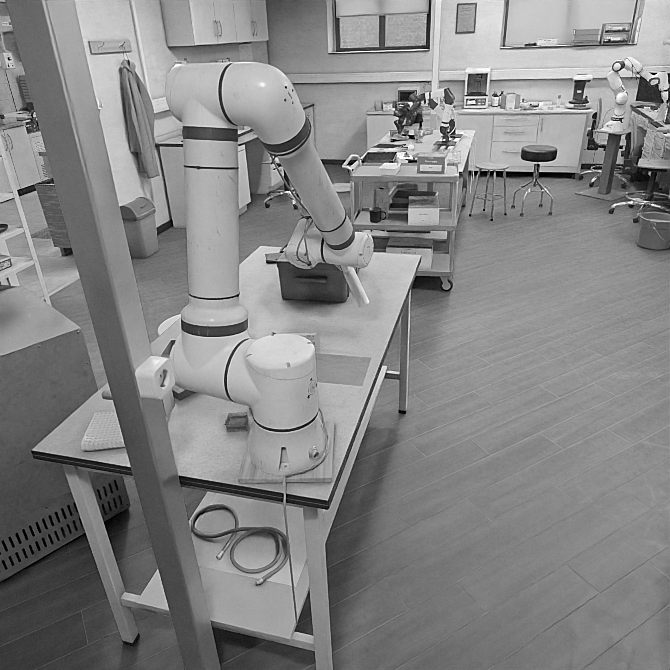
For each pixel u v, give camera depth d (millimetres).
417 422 2901
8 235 3529
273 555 1881
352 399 1616
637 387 3105
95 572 2154
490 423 2872
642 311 3909
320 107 8263
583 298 4126
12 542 2150
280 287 2222
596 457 2620
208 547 1920
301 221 1678
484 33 7296
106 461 1417
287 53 8033
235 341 1319
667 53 6897
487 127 7221
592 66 7159
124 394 1164
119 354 1115
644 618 1908
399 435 2813
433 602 1990
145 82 5375
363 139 8317
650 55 6951
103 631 1938
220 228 1239
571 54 7158
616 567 2090
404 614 1953
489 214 6038
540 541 2207
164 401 1253
